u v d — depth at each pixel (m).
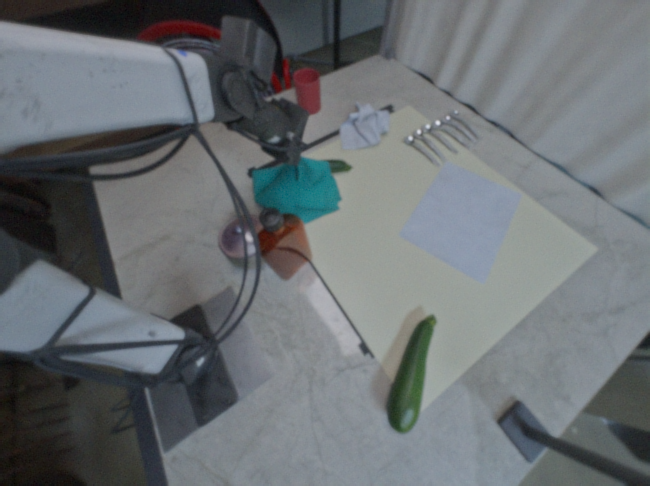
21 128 0.123
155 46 0.181
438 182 0.598
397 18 0.791
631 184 0.520
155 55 0.175
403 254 0.509
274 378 0.408
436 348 0.425
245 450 0.365
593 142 0.545
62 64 0.131
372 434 0.372
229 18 0.266
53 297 0.156
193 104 0.207
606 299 0.462
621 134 0.499
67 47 0.132
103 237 0.543
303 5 1.956
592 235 0.526
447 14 0.663
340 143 0.667
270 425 0.378
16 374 1.064
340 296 0.470
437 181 0.599
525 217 0.548
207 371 0.391
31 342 0.154
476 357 0.418
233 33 0.267
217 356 0.400
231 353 0.414
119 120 0.165
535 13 0.516
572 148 0.580
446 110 0.728
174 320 0.432
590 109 0.517
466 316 0.449
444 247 0.515
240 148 0.665
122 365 0.231
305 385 0.403
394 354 0.421
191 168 0.632
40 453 0.938
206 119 0.229
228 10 0.912
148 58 0.171
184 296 0.475
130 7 1.507
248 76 0.250
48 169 1.448
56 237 1.381
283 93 0.779
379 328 0.441
